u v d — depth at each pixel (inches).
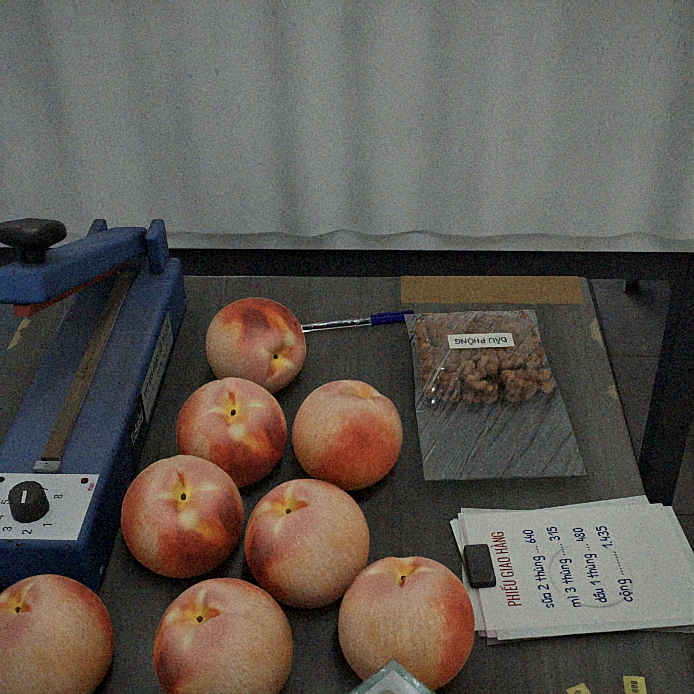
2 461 25.88
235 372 29.47
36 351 33.35
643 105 37.92
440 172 40.06
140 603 24.75
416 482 27.90
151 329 30.51
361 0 36.18
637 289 89.63
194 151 39.96
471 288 35.69
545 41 36.75
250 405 26.61
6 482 25.23
